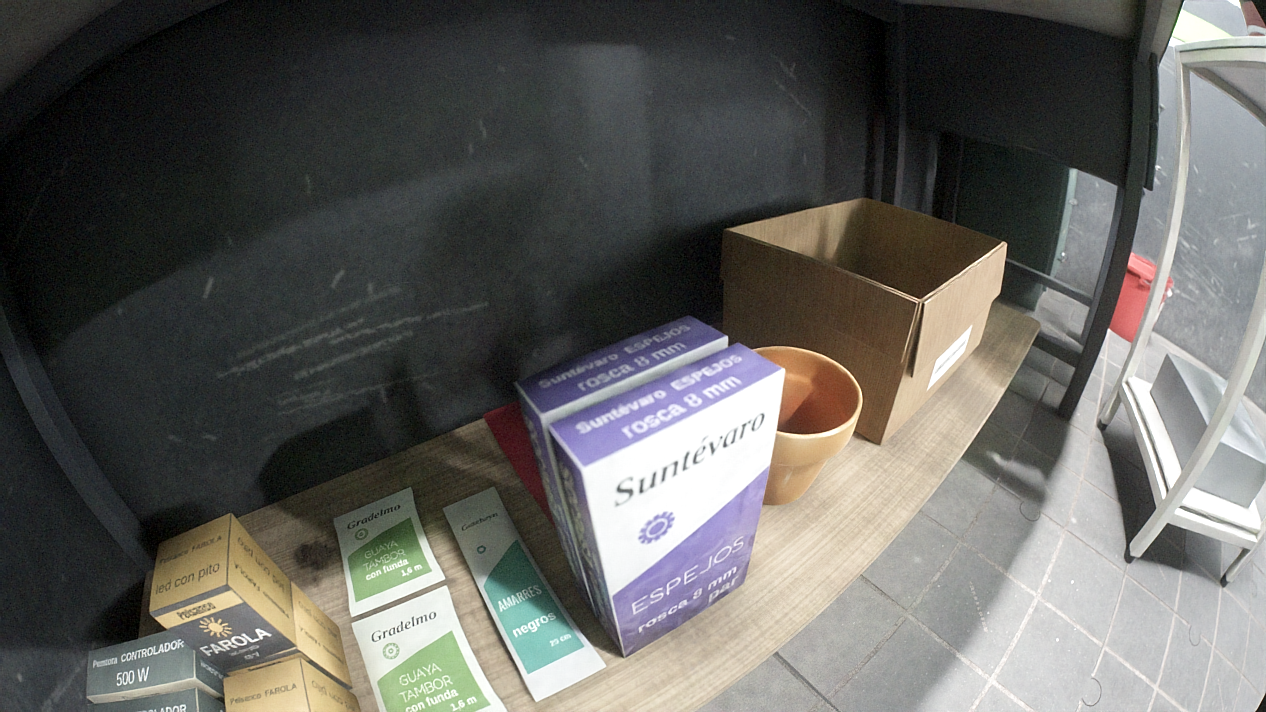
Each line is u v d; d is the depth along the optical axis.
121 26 0.141
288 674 0.220
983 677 0.340
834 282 0.482
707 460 0.249
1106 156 0.445
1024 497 0.552
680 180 0.675
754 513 0.316
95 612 0.215
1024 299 1.097
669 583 0.297
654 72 0.568
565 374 0.267
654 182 0.653
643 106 0.586
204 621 0.188
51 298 0.224
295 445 0.513
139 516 0.380
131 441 0.354
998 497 0.569
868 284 0.443
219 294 0.388
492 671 0.320
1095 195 0.982
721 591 0.359
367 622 0.346
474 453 0.564
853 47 0.746
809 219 0.707
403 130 0.440
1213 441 0.212
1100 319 0.551
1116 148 0.416
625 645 0.315
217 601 0.193
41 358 0.227
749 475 0.284
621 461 0.211
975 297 0.505
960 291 0.455
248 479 0.484
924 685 0.363
